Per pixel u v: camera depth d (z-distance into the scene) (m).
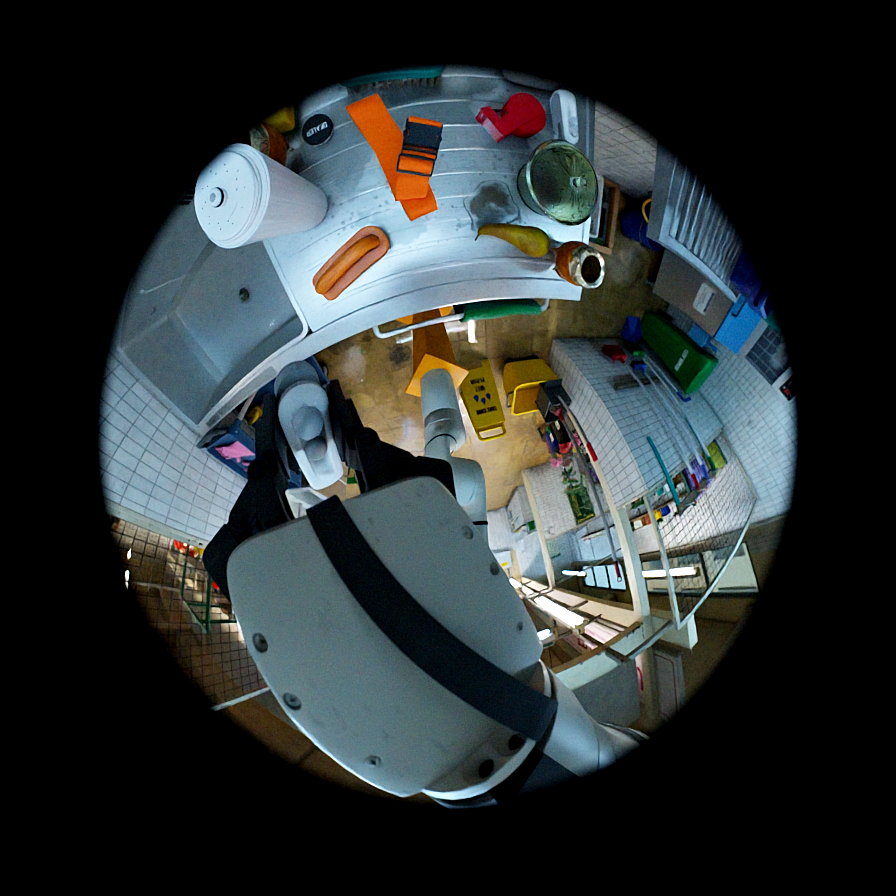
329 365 1.238
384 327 1.125
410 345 1.275
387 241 0.198
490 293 0.331
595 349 1.225
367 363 1.316
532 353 1.454
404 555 0.053
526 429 2.349
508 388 1.434
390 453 0.095
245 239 0.055
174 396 0.221
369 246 0.173
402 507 0.066
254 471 0.051
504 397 1.841
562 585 3.800
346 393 1.487
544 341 1.361
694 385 0.665
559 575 3.992
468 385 1.394
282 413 0.069
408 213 0.178
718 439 0.595
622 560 2.088
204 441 0.334
